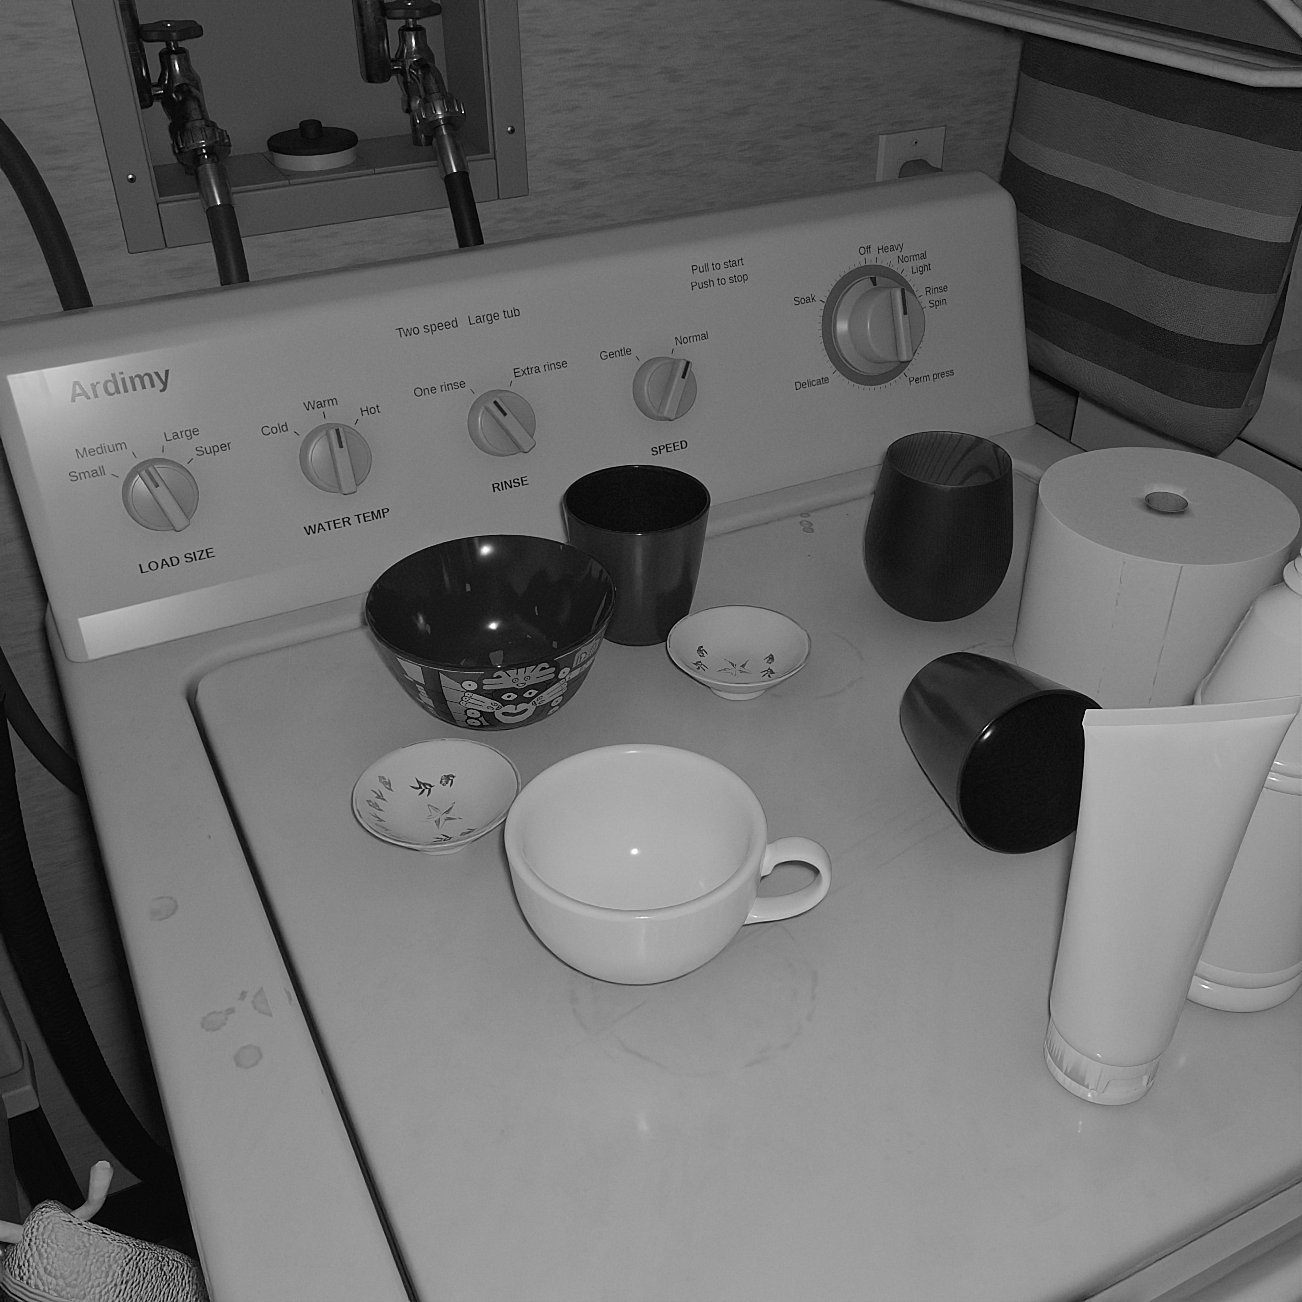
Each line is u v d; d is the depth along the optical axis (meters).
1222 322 0.865
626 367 0.858
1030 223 0.980
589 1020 0.544
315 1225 0.472
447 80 1.063
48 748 1.062
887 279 0.918
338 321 0.780
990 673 0.616
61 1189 1.138
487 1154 0.494
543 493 0.850
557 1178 0.486
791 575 0.824
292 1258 0.462
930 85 1.163
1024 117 0.981
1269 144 0.813
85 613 0.752
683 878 0.590
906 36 1.129
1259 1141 0.497
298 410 0.780
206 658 0.760
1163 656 0.669
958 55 1.161
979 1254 0.461
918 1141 0.497
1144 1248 0.469
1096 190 0.925
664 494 0.774
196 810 0.651
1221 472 0.716
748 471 0.906
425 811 0.635
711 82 1.072
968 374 0.967
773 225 0.890
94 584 0.751
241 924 0.589
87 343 0.732
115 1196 1.389
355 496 0.802
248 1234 0.469
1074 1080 0.507
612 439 0.863
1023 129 0.983
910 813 0.645
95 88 0.878
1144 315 0.903
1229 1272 0.489
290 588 0.794
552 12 0.989
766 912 0.559
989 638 0.766
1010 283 0.968
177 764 0.680
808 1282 0.453
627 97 1.047
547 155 1.042
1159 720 0.430
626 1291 0.451
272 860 0.624
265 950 0.577
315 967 0.571
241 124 1.013
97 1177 0.561
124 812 0.650
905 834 0.633
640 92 1.050
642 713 0.711
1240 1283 0.473
